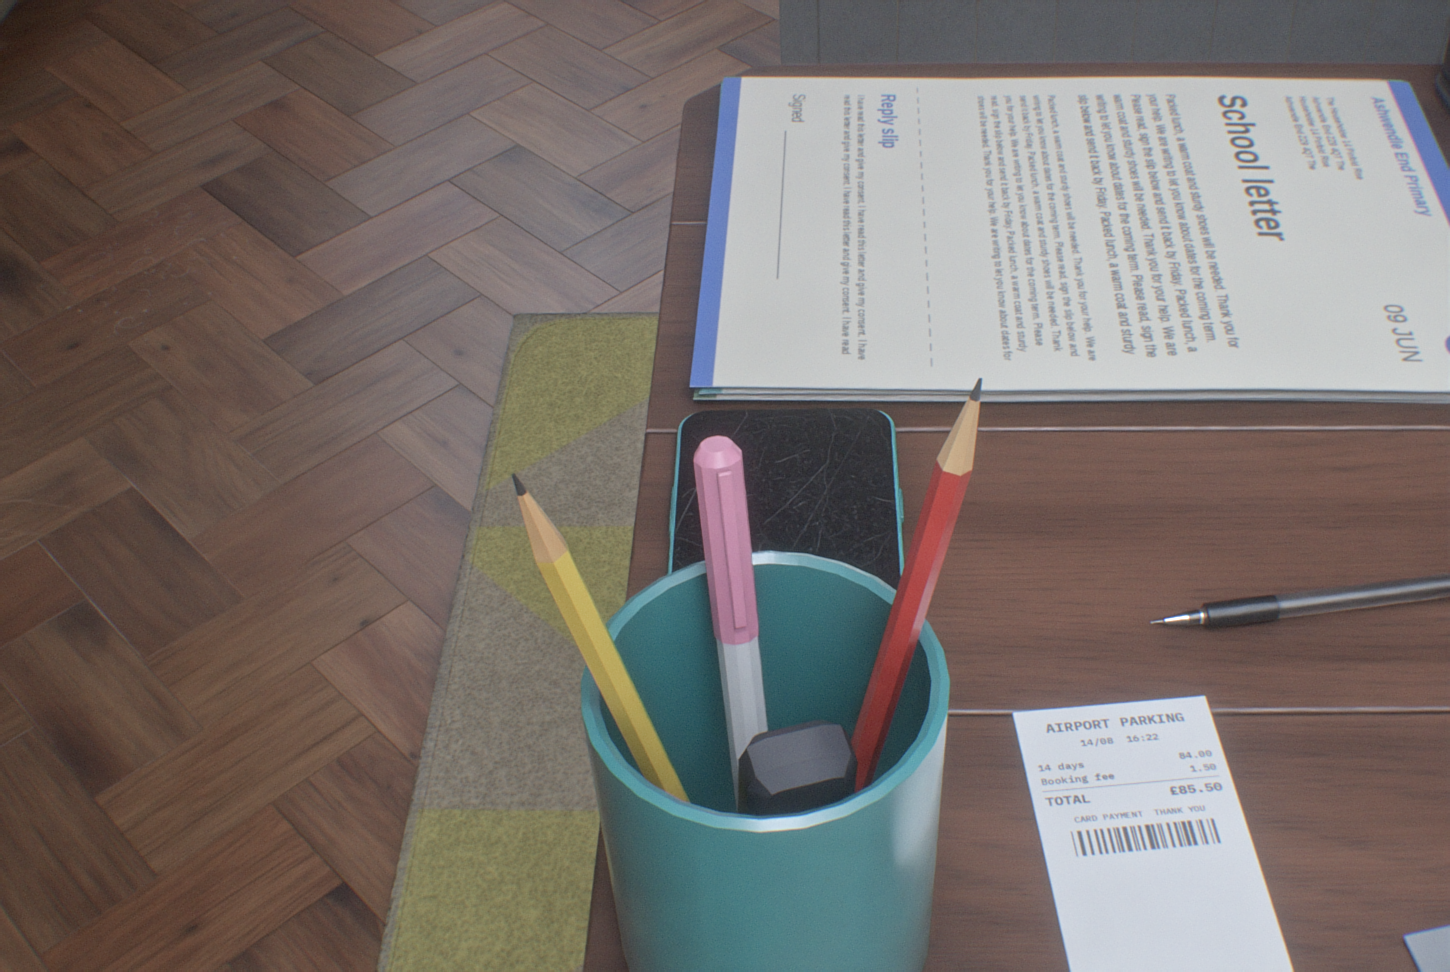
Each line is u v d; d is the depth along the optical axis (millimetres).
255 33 2574
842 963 410
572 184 2238
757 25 2523
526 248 2139
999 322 643
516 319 2026
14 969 1423
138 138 2372
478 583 1720
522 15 2574
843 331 641
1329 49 2049
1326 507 576
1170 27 2041
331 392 1954
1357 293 647
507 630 1673
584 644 373
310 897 1467
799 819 370
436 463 1860
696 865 383
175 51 2547
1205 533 570
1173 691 522
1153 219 685
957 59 2082
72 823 1531
